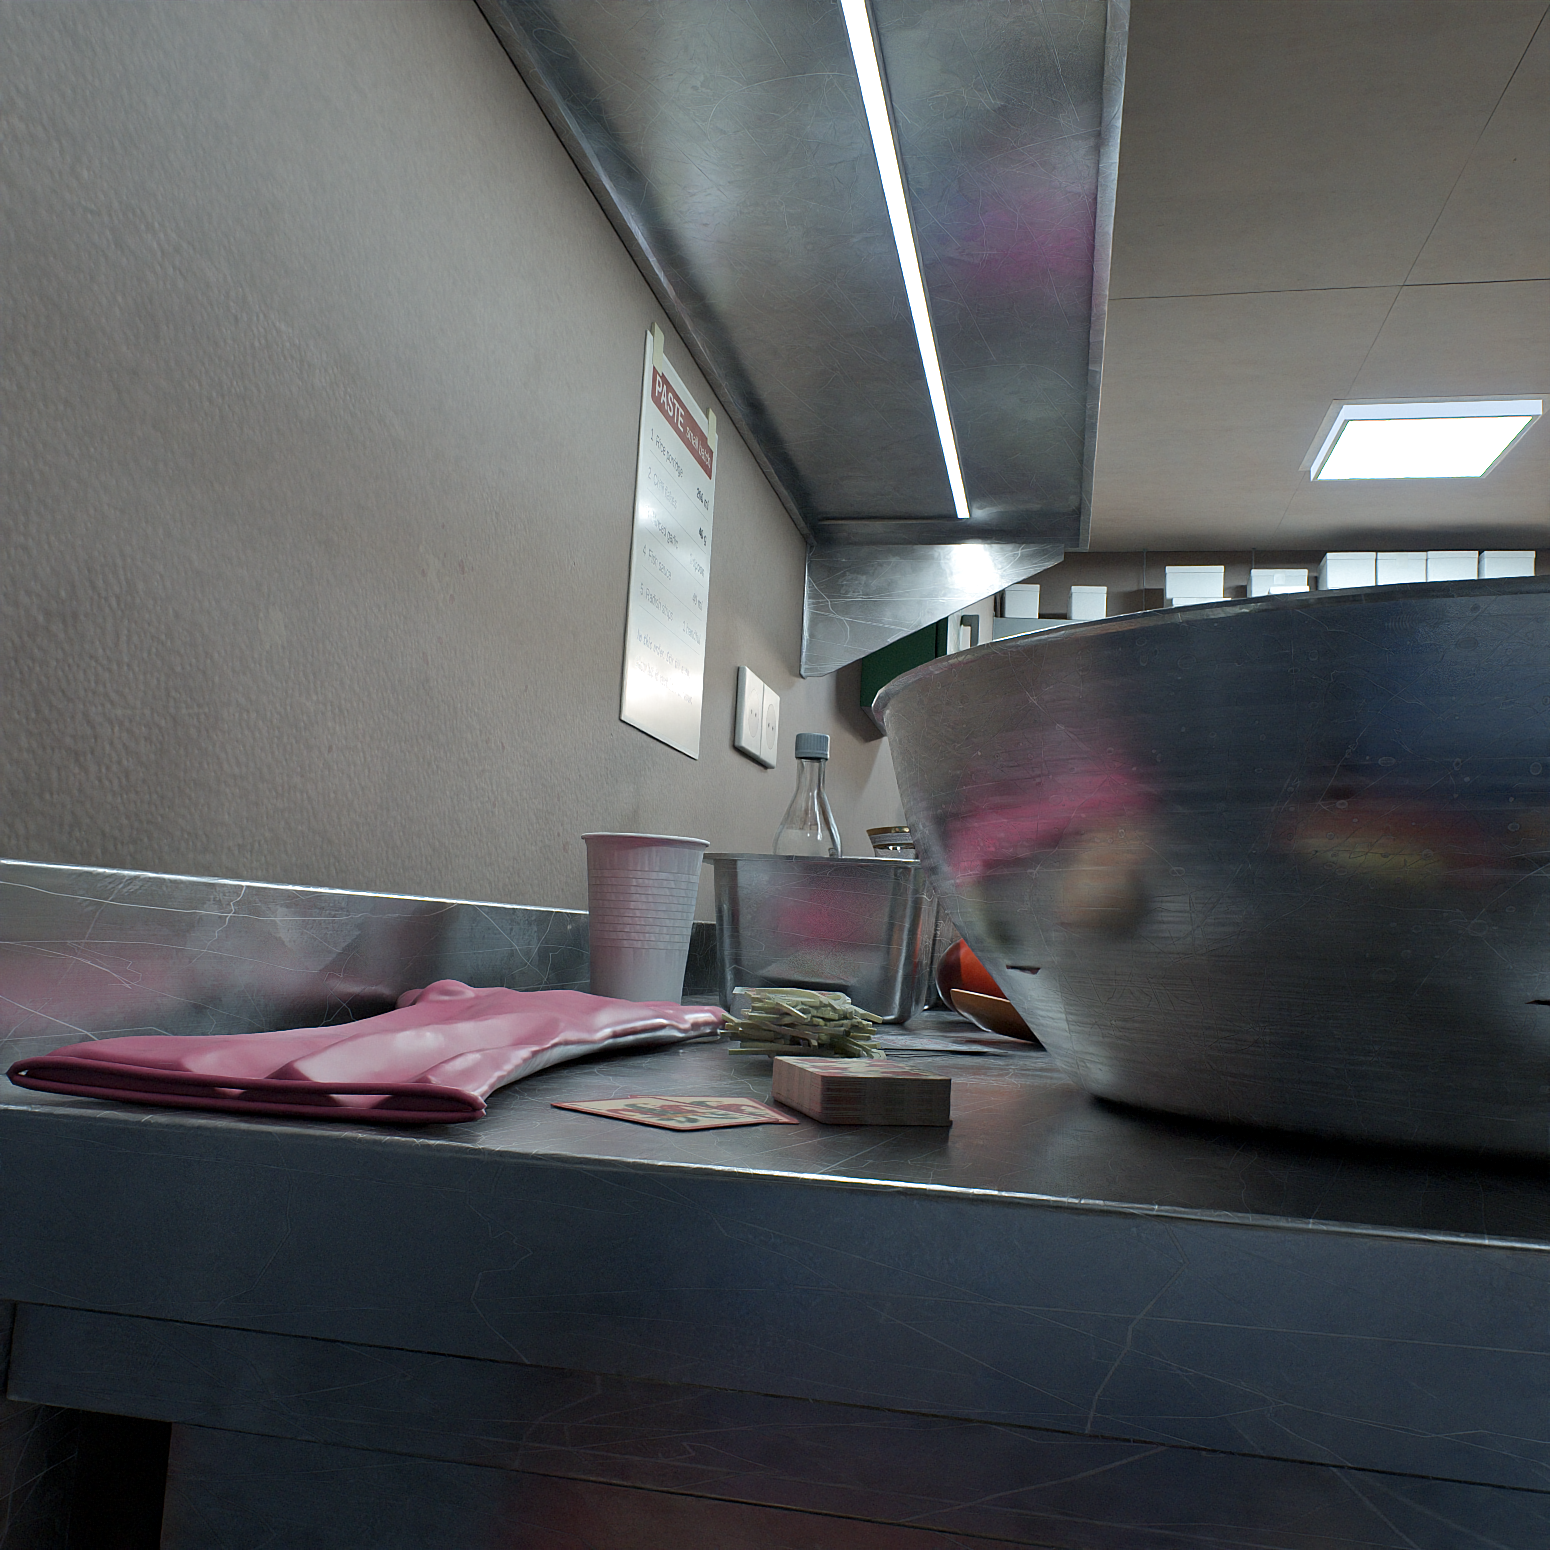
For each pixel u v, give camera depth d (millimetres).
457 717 735
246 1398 320
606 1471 300
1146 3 2723
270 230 553
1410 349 4175
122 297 468
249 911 487
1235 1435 257
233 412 532
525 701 827
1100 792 355
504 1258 291
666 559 1101
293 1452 353
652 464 1057
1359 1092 348
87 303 451
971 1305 270
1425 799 305
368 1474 348
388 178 646
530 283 818
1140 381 4512
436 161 694
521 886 829
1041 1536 280
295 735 581
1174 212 3479
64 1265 312
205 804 521
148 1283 307
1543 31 2743
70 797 450
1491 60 2838
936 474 1503
